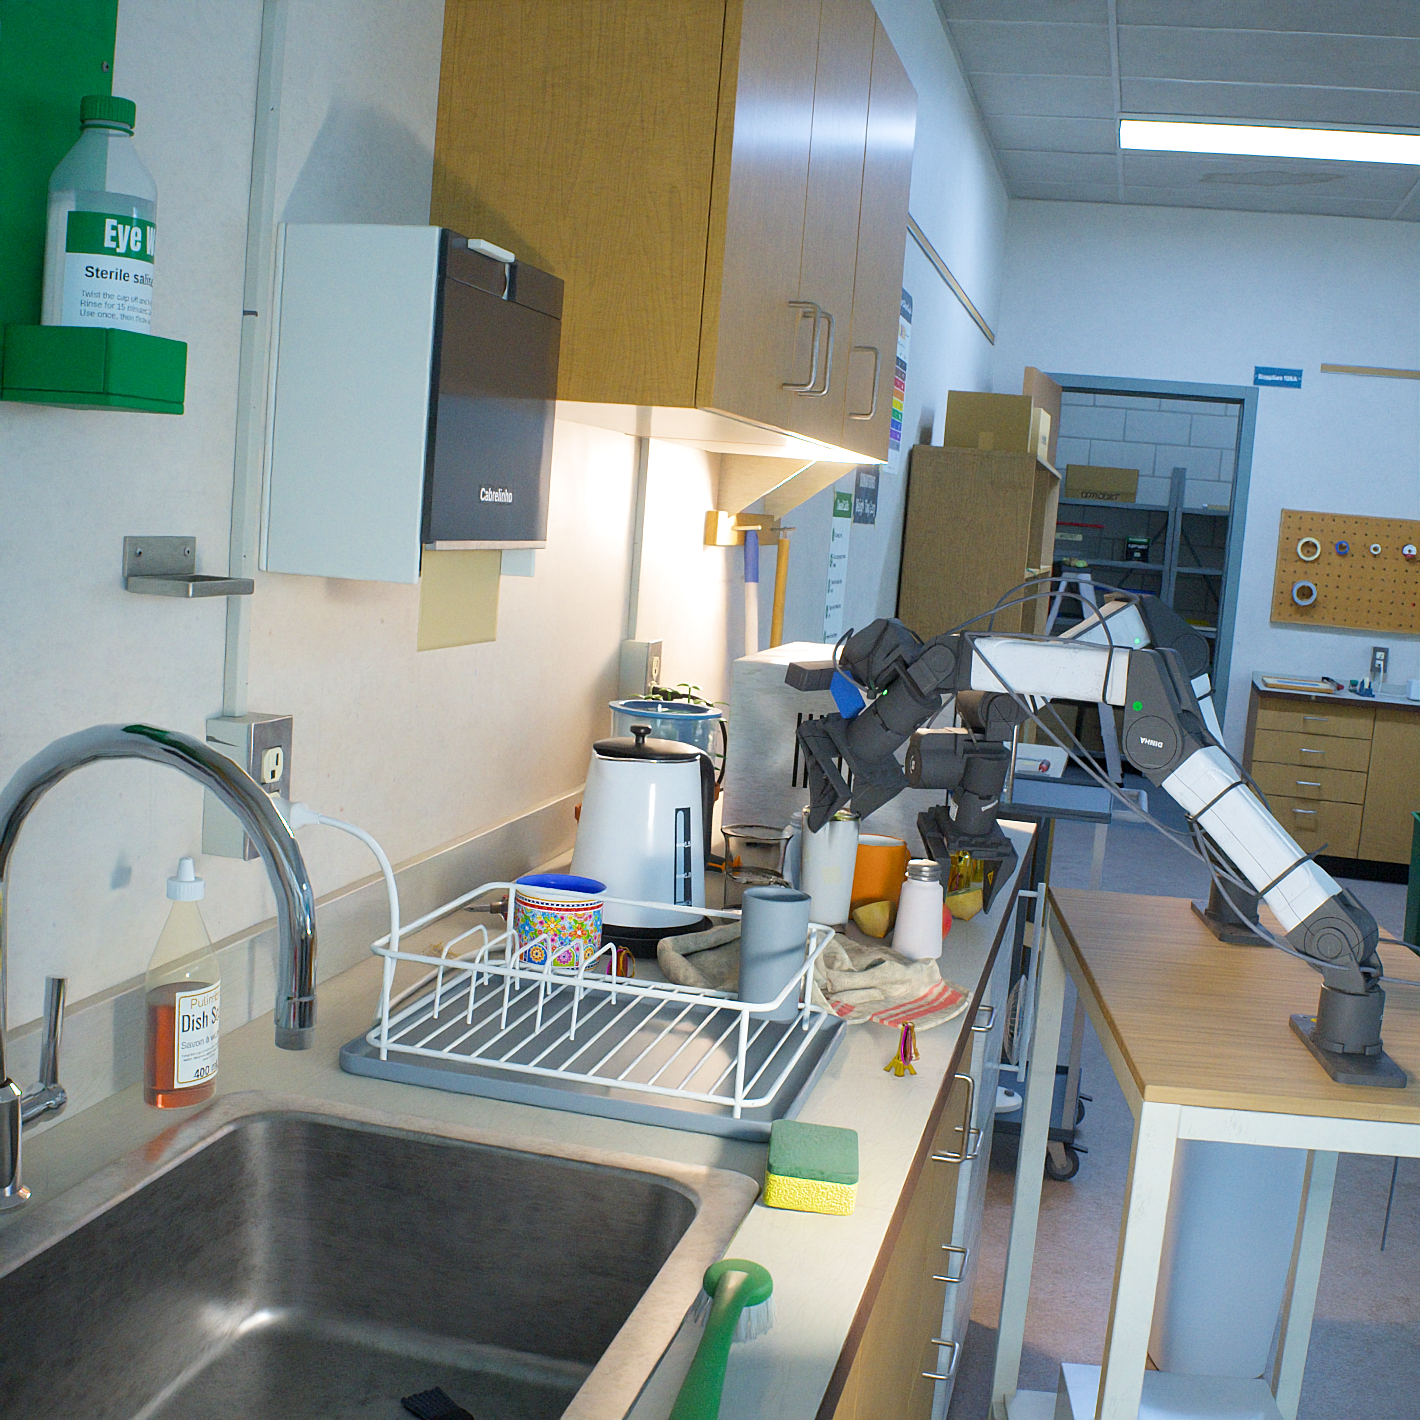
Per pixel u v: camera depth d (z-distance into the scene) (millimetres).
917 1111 1423
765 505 3459
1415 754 7289
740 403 1813
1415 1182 3798
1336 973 1629
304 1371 1238
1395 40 4950
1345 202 7344
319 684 1623
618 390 1719
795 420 2103
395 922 1433
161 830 1372
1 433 1120
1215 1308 2788
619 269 1706
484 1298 1271
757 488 3053
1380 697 7491
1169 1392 2266
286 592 1539
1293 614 7862
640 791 1840
